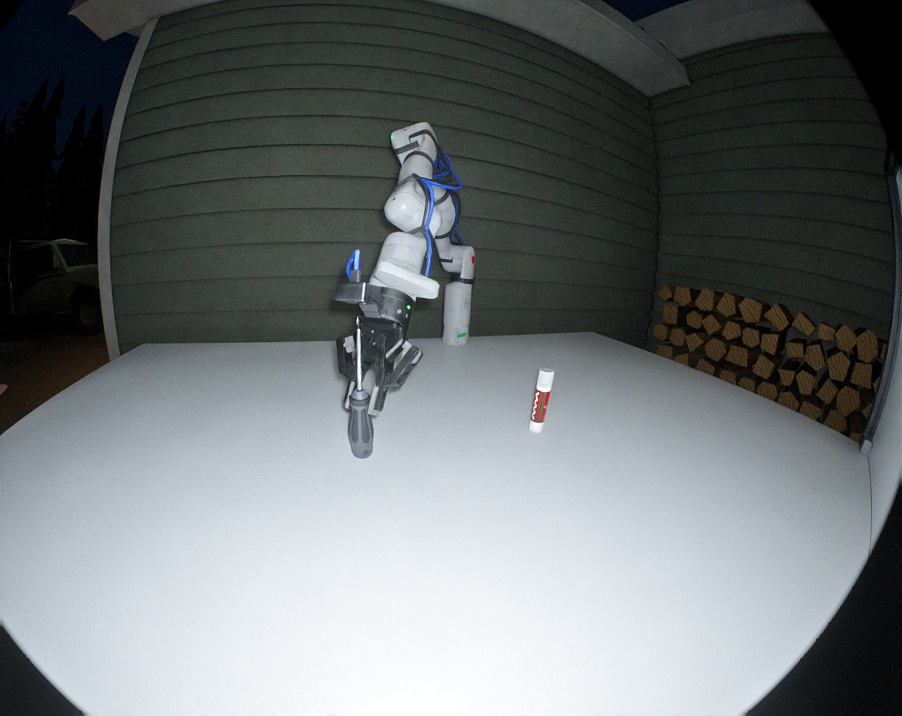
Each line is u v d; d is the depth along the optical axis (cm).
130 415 39.6
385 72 113.4
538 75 129.2
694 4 54.1
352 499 31.9
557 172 145.1
